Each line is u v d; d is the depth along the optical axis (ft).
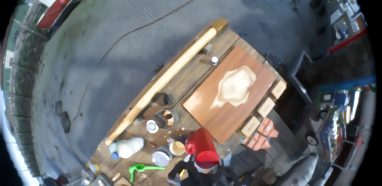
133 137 1.881
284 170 3.414
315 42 6.182
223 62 1.905
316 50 5.653
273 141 3.815
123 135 2.042
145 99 1.745
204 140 0.905
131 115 1.747
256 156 3.849
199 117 1.846
